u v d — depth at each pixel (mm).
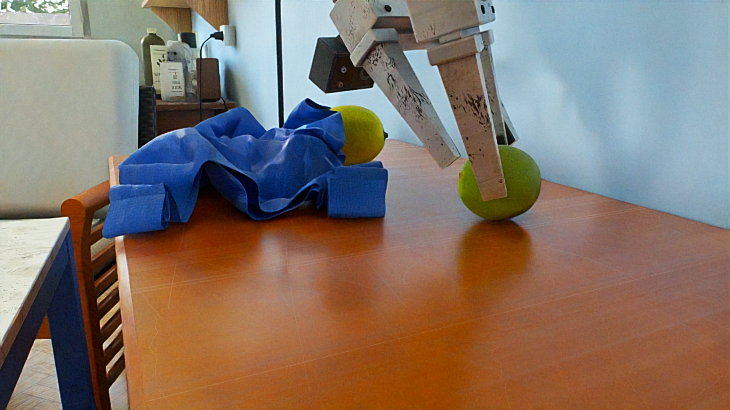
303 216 444
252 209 457
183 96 1936
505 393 209
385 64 419
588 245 381
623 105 505
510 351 239
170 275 320
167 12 2642
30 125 1405
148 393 207
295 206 438
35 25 2905
